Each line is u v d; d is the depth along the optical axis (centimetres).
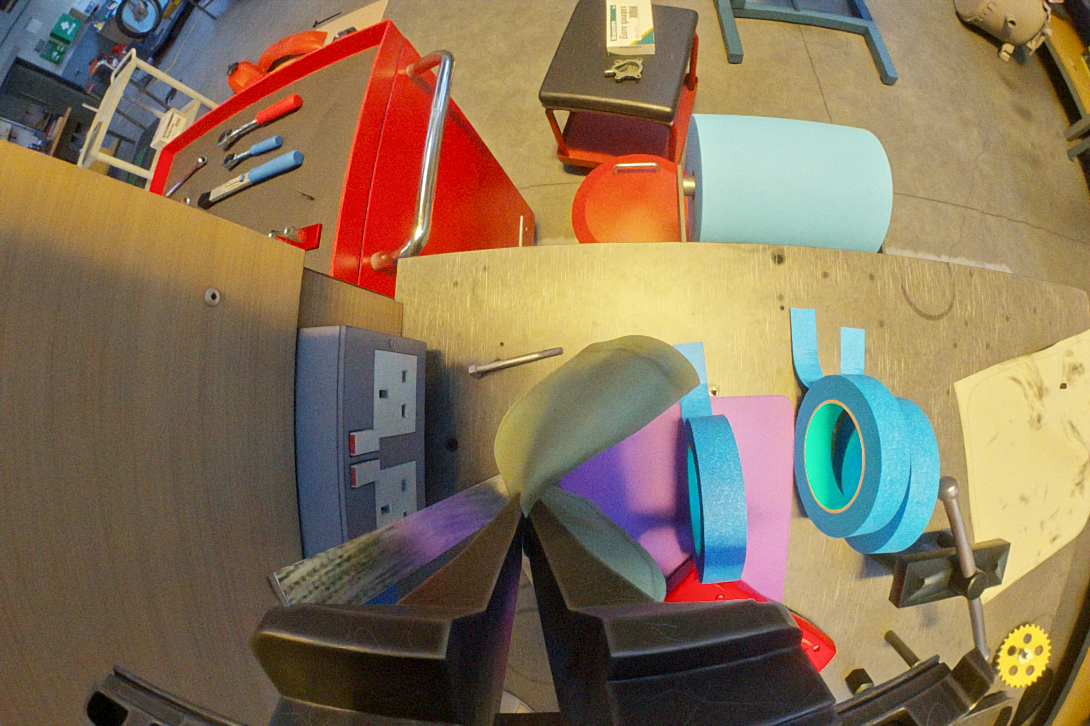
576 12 80.6
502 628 8.0
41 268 6.1
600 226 81.4
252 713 13.4
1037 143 80.8
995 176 89.0
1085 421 18.4
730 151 34.2
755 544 25.9
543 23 126.6
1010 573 20.4
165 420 12.1
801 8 99.7
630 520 27.8
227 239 14.8
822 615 24.7
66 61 161.2
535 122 125.6
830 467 23.5
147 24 245.5
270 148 45.8
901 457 15.9
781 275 26.3
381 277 46.9
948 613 21.9
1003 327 21.8
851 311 25.1
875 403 17.2
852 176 31.8
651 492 27.5
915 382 23.9
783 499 25.6
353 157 38.8
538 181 124.6
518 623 29.6
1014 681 16.3
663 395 11.3
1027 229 85.8
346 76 44.3
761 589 25.6
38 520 5.8
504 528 9.5
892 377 24.3
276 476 18.6
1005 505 21.0
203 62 190.7
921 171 97.4
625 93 77.6
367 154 41.1
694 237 44.8
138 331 10.7
